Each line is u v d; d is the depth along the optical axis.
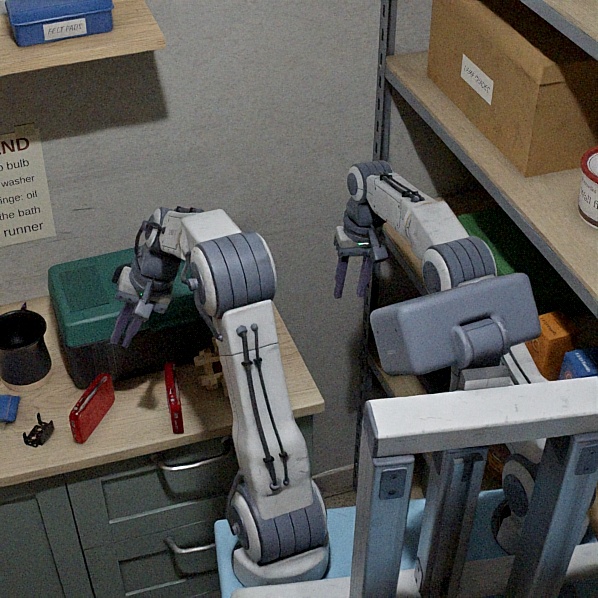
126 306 1.562
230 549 1.379
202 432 1.728
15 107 1.740
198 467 1.740
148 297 1.460
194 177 1.962
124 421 1.742
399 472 0.941
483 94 1.659
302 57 1.879
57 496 1.735
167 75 1.807
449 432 0.929
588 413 0.943
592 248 1.443
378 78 1.942
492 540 1.392
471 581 1.244
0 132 1.759
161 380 1.823
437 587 1.196
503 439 0.947
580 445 0.960
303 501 1.256
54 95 1.753
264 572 1.279
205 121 1.893
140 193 1.942
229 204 2.029
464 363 0.967
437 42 1.782
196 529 1.919
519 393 0.963
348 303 2.310
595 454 0.970
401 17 1.896
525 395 0.961
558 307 1.839
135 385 1.812
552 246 1.451
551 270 1.825
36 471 1.652
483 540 1.392
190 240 1.245
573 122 1.551
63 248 1.957
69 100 1.769
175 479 1.822
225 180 1.991
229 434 1.784
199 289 1.188
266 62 1.860
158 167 1.920
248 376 1.192
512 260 1.847
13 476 1.642
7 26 1.583
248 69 1.856
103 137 1.839
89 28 1.539
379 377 2.322
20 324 1.806
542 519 1.066
